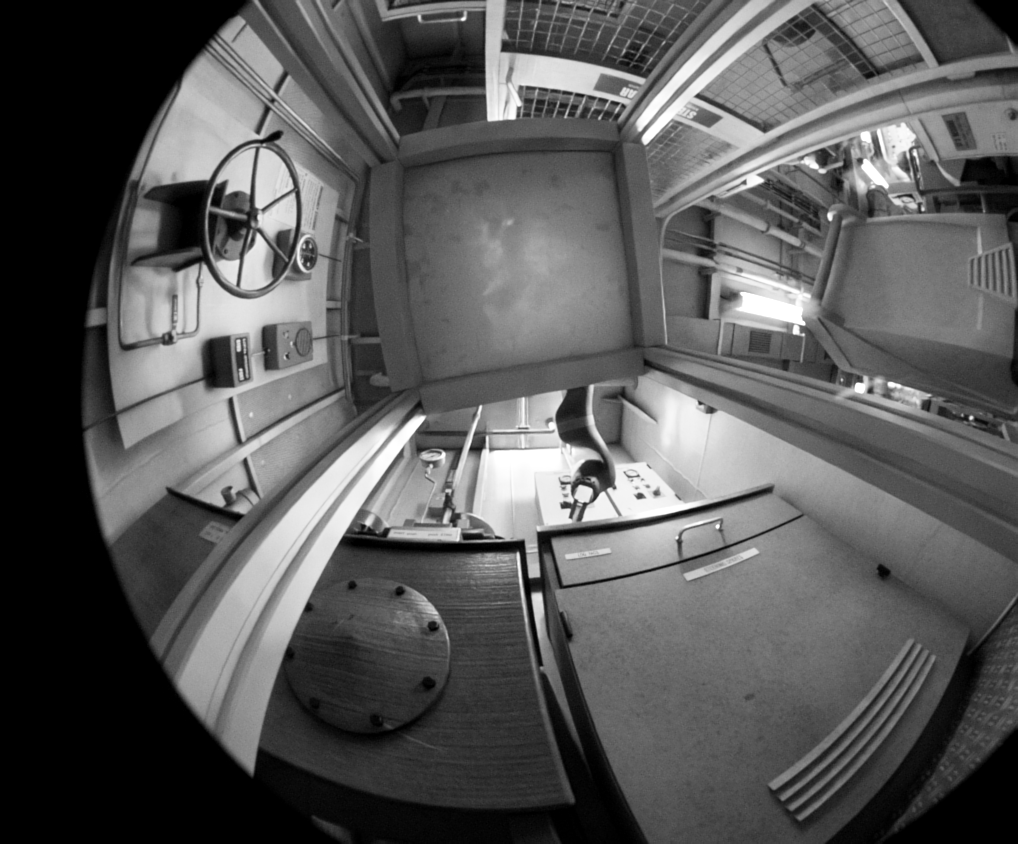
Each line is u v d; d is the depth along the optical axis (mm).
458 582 345
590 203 364
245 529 54
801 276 2317
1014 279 323
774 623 355
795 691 217
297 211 472
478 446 1917
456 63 1018
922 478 90
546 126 284
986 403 613
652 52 1243
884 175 2816
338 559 298
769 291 2432
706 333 2053
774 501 752
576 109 1543
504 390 352
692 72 171
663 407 1619
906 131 1895
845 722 131
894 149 2274
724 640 339
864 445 129
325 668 119
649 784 120
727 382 241
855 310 1113
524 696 195
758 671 269
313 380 1069
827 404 147
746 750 146
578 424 972
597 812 160
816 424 164
